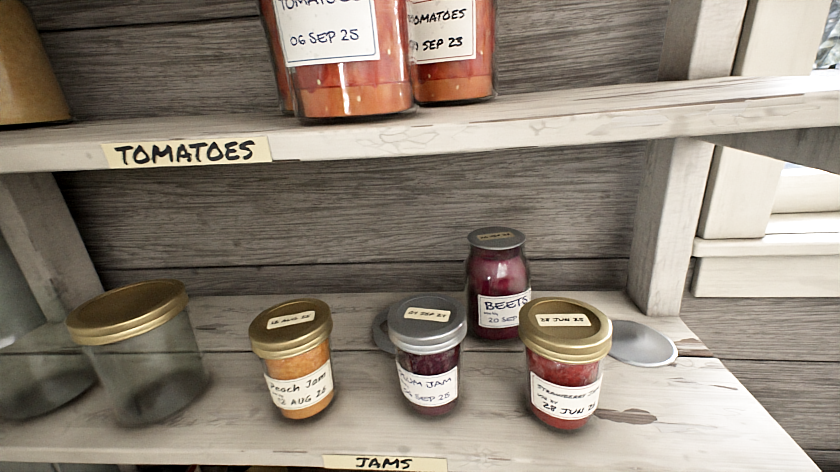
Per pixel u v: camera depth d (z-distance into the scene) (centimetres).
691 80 38.5
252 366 45.6
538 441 33.7
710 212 51.1
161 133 28.4
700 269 54.5
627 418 35.4
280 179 57.4
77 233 60.2
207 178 58.5
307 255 61.7
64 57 54.1
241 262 63.4
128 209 61.8
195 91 53.9
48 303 58.0
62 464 64.3
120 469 70.4
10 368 49.5
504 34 47.5
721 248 51.4
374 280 62.2
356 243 60.1
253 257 62.9
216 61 52.2
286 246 61.5
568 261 57.5
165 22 51.5
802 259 52.4
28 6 52.2
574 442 33.4
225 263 63.8
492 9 35.5
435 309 36.2
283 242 61.3
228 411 39.6
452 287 61.2
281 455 34.9
